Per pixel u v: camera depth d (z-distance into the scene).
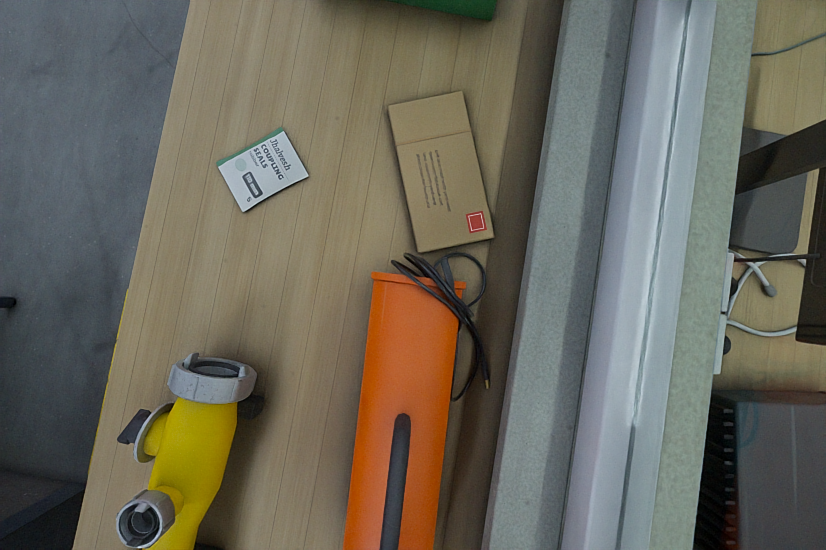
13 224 1.429
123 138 1.450
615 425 0.405
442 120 0.540
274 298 0.537
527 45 0.560
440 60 0.559
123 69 1.467
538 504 0.451
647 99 0.427
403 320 0.408
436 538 0.517
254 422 0.526
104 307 1.411
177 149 0.550
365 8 0.563
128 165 1.444
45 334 1.404
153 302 0.536
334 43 0.560
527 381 0.460
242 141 0.551
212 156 0.549
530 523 0.449
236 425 0.526
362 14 0.563
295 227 0.543
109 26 1.477
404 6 0.564
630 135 0.447
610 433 0.404
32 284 1.416
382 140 0.551
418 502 0.412
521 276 0.540
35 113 1.456
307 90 0.556
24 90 1.461
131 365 0.531
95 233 1.428
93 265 1.420
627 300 0.413
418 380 0.407
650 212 0.419
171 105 0.554
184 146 0.550
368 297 0.537
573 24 0.487
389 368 0.410
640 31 0.466
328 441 0.525
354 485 0.431
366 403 0.428
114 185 1.439
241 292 0.537
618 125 0.481
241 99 0.555
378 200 0.546
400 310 0.410
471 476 0.523
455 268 0.540
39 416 1.386
